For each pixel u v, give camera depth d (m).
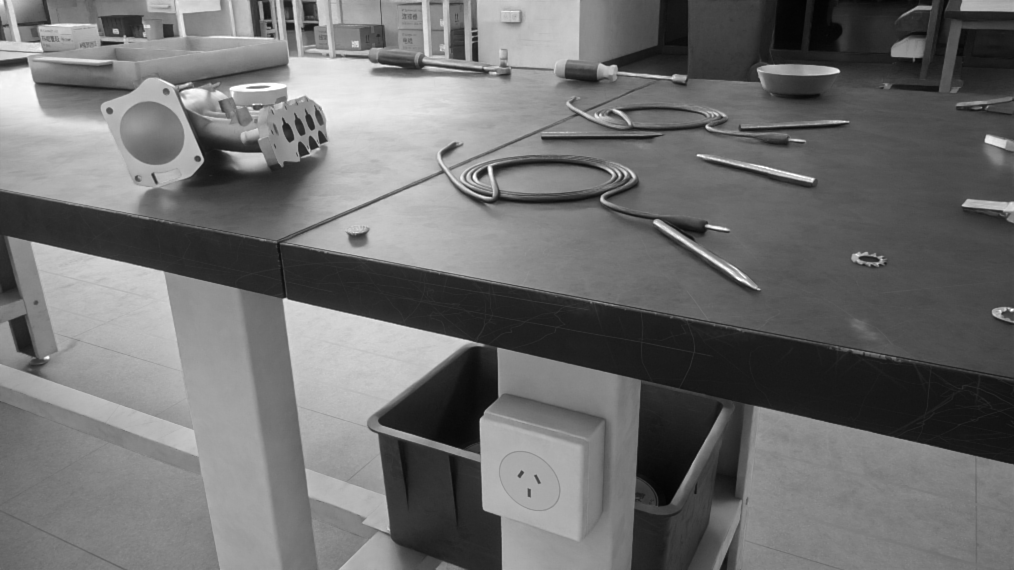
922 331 0.432
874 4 9.098
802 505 1.554
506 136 0.908
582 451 0.565
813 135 0.889
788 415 1.854
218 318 0.766
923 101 1.074
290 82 1.324
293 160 0.712
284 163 0.701
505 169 0.770
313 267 0.574
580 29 6.572
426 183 0.727
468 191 0.684
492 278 0.512
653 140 0.878
